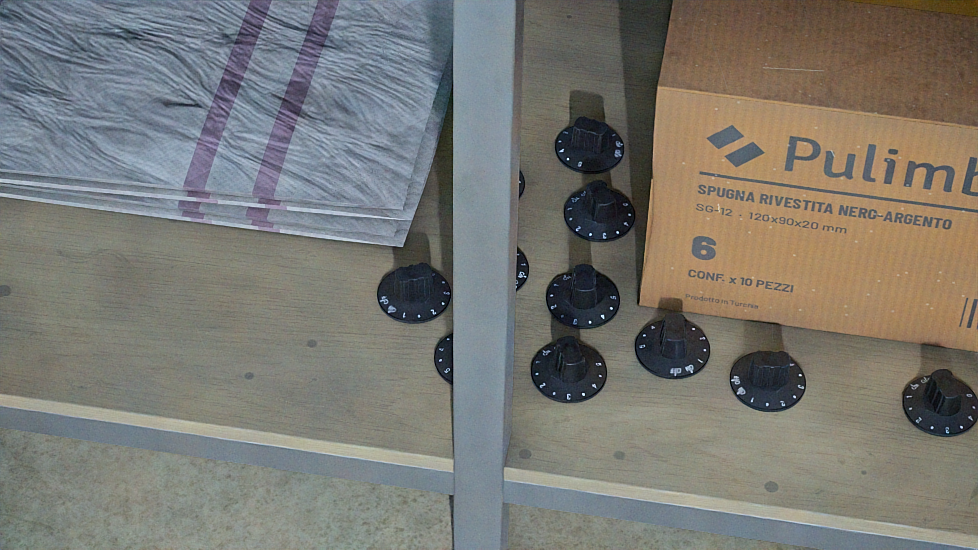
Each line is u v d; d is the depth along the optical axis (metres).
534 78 2.006
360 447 1.717
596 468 1.705
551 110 1.978
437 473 1.726
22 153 1.878
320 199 1.842
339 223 1.855
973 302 1.748
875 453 1.719
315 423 1.731
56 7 2.017
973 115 1.619
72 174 1.862
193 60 1.966
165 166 1.868
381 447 1.716
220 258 1.849
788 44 1.669
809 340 1.797
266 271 1.840
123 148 1.882
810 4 1.701
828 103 1.625
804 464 1.711
